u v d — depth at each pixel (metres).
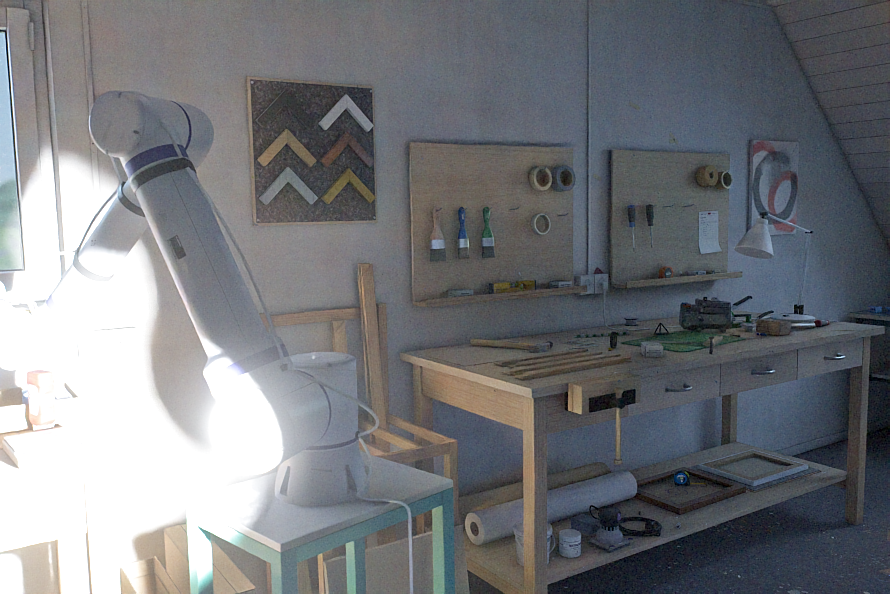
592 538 2.898
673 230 3.827
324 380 1.571
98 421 2.494
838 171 4.599
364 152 2.882
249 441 1.413
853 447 3.546
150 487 2.599
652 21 3.677
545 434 2.497
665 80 3.756
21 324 1.677
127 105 1.430
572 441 3.619
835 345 3.354
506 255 3.284
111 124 1.446
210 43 2.586
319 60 2.797
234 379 1.417
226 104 2.631
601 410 2.626
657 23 3.695
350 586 1.975
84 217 2.423
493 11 3.185
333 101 2.823
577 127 3.479
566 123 3.443
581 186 3.521
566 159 3.419
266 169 2.709
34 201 2.419
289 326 2.818
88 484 1.803
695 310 3.371
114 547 1.846
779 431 4.492
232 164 2.659
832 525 3.574
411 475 1.769
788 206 4.329
